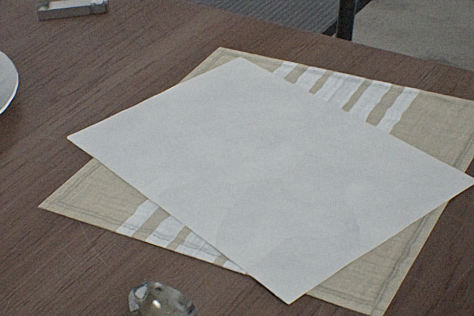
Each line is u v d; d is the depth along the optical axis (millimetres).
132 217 518
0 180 557
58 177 556
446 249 483
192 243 496
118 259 491
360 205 513
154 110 609
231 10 2363
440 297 454
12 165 569
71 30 717
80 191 541
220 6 2386
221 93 622
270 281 467
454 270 469
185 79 643
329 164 547
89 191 541
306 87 624
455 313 445
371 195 520
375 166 544
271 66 651
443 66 639
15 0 768
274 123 588
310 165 547
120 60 673
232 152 563
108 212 523
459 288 459
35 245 505
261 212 513
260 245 490
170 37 698
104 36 706
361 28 2260
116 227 512
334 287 462
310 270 472
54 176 557
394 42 2191
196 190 534
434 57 2121
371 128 578
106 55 680
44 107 624
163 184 541
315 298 458
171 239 500
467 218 503
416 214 505
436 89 614
